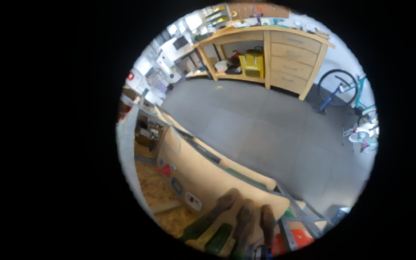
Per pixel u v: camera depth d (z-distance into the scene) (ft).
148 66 2.349
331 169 1.958
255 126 3.139
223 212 0.905
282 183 2.262
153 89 4.813
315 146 2.466
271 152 2.712
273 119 3.127
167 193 0.985
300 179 2.178
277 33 1.133
